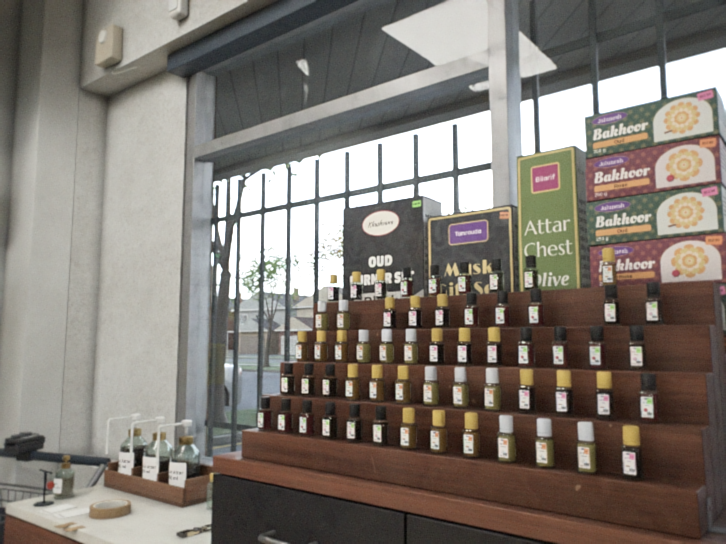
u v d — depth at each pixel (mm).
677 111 961
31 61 2433
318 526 980
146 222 2307
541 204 1106
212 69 2209
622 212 999
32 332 2271
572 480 757
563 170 1086
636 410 808
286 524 1024
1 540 1963
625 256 992
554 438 824
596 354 856
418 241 1269
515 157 1431
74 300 2401
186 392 2076
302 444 1045
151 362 2202
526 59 1516
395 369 1055
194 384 2103
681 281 937
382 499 907
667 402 786
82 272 2434
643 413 768
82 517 1537
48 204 2351
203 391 2129
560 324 979
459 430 914
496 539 791
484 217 1176
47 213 2346
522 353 924
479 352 1011
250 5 1874
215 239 2205
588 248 1088
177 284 2147
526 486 793
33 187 2320
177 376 2104
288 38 1984
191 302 2118
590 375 849
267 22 1860
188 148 2197
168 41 2103
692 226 933
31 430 2244
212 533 1138
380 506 922
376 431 963
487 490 826
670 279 947
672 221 951
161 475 1719
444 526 839
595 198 1027
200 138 2200
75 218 2429
